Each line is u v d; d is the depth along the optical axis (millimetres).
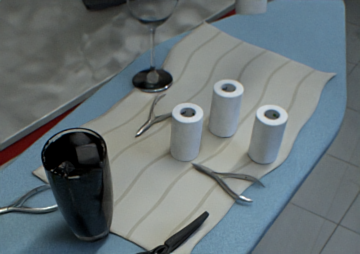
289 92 949
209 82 970
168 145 875
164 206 795
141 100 944
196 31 1070
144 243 754
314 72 980
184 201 800
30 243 762
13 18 1193
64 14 1198
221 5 1205
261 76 979
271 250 1857
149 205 798
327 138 880
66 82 1049
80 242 761
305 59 1008
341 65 995
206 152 863
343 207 1966
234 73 986
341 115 914
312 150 861
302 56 1014
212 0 1219
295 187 823
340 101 933
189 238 756
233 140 878
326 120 904
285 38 1051
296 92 949
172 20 1173
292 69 988
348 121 2248
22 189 825
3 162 981
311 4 1124
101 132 897
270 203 796
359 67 2469
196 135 815
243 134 886
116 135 892
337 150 2145
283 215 1950
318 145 868
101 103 945
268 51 1023
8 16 1199
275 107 804
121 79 985
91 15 1193
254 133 813
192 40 1052
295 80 969
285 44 1039
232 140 878
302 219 1936
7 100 1020
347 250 1849
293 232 1902
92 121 913
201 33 1065
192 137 814
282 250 1855
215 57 1017
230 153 860
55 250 753
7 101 1018
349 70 2457
